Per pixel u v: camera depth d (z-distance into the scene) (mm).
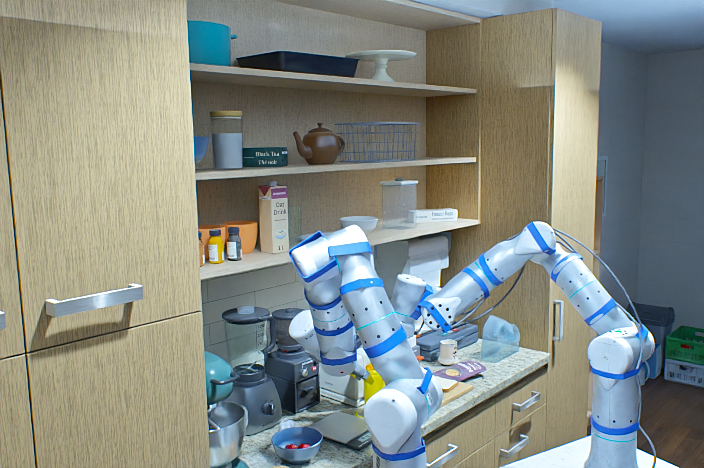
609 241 5031
